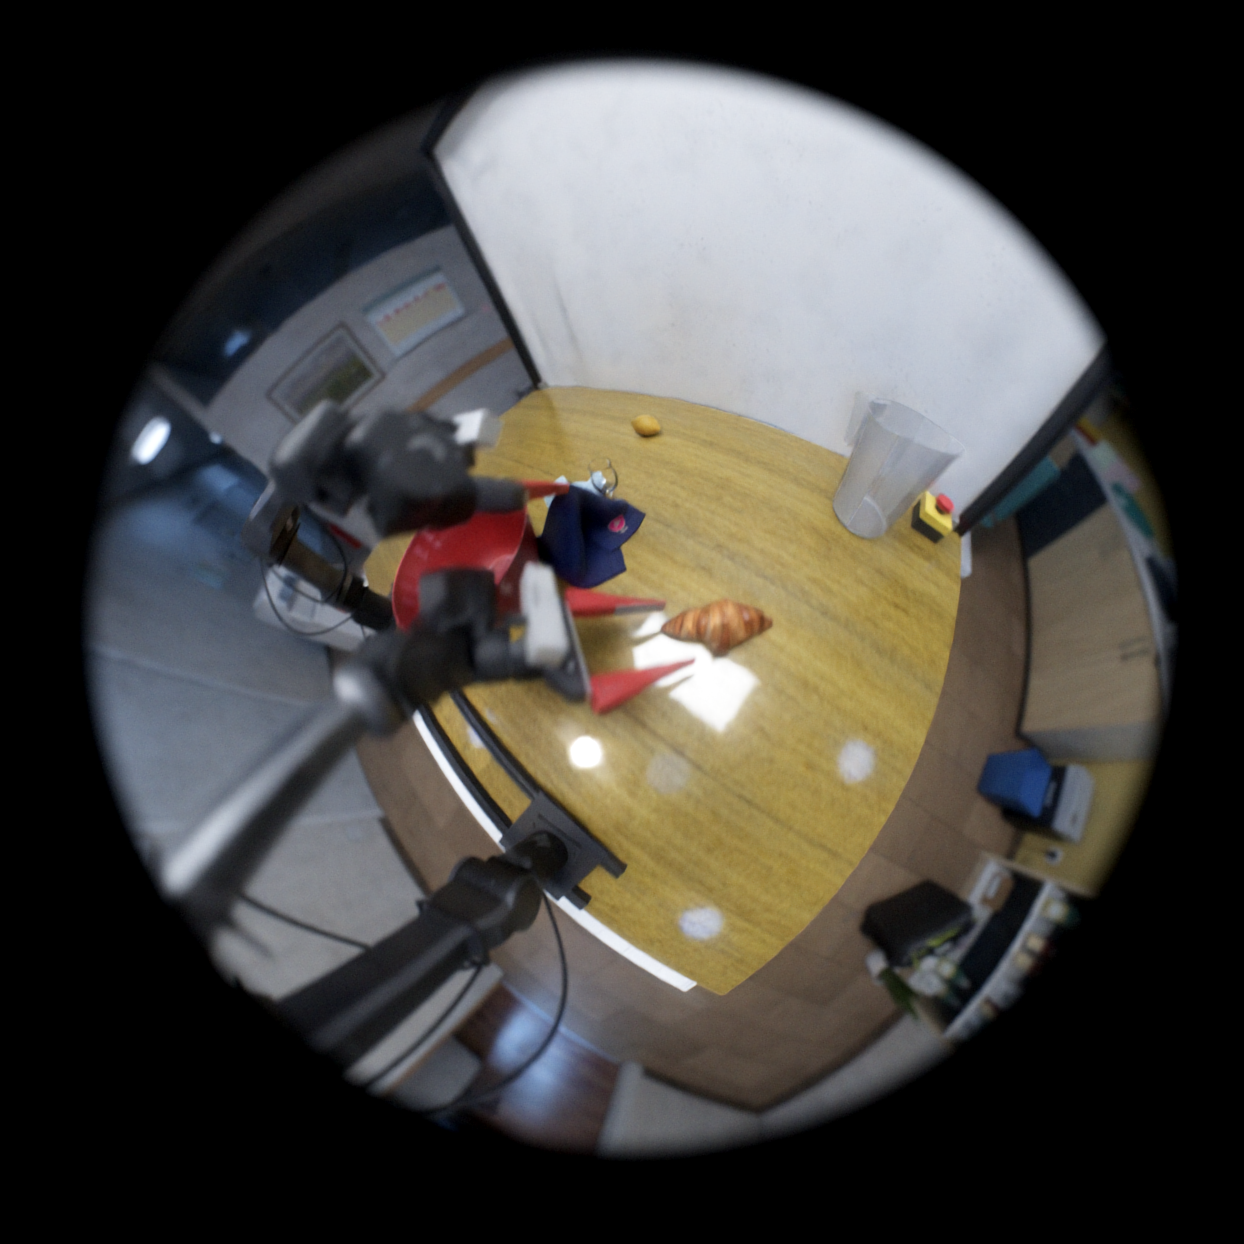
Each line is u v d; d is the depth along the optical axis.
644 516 0.477
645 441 0.569
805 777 0.277
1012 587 0.815
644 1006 0.530
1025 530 0.772
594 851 0.274
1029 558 0.723
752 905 0.220
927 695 0.261
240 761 0.495
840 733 0.285
